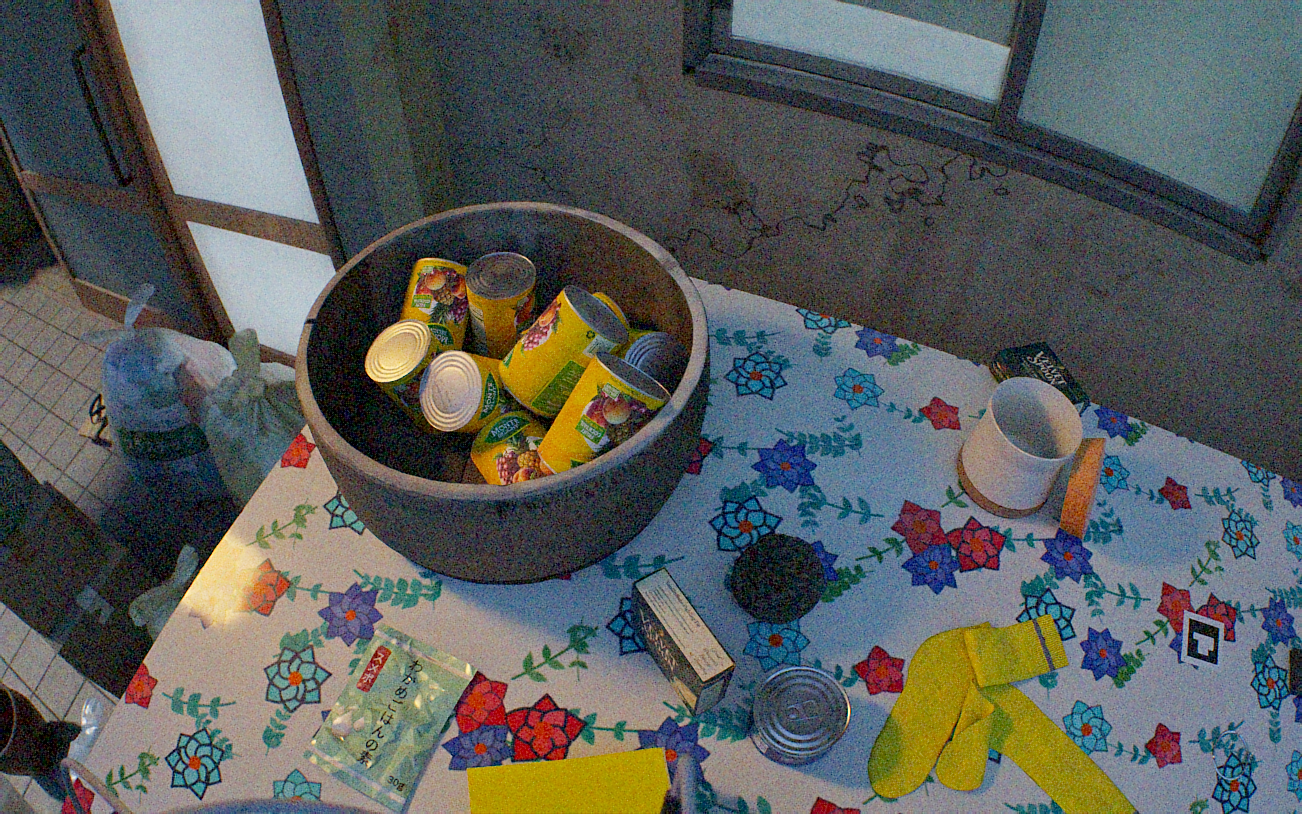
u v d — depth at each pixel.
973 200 0.993
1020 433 0.839
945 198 1.011
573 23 1.020
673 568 0.757
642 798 0.560
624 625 0.719
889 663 0.690
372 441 0.804
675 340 0.744
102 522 1.802
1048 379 0.867
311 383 0.703
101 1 1.174
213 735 0.623
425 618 0.718
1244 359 0.945
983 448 0.767
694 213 1.213
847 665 0.690
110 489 1.874
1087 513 0.704
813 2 0.929
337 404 0.782
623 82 1.072
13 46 1.378
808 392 0.900
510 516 0.621
